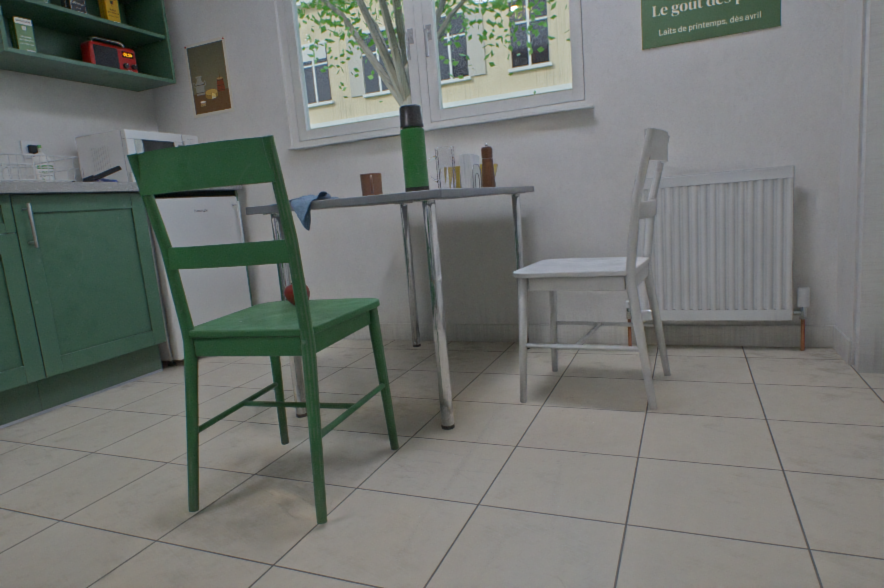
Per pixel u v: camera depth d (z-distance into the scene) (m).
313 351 1.295
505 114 2.679
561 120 2.569
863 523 1.157
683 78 2.355
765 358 2.252
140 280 2.693
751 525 1.182
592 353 2.525
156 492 1.556
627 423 1.745
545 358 2.510
